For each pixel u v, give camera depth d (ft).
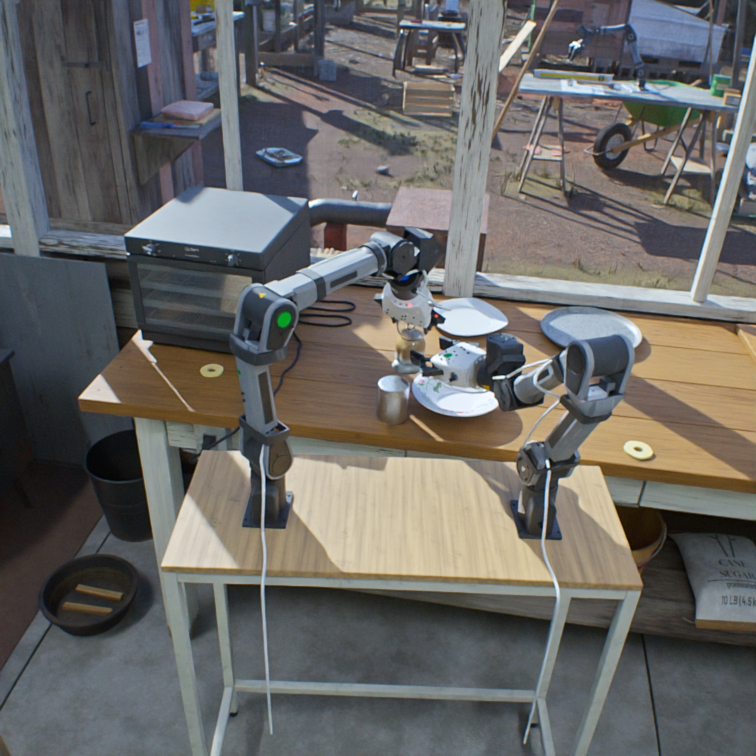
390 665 7.108
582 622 6.758
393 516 4.633
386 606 7.694
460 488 4.883
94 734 6.377
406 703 6.779
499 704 6.808
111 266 8.083
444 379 5.043
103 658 7.039
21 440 8.123
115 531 8.282
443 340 5.365
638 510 7.270
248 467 4.977
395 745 6.435
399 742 6.460
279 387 5.859
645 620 6.771
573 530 4.600
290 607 7.636
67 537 8.318
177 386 5.843
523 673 7.095
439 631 7.461
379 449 5.738
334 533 4.489
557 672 7.119
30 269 7.902
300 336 6.595
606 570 4.334
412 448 5.441
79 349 8.357
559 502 4.811
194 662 7.050
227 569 4.231
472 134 6.625
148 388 5.803
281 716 6.621
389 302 4.889
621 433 5.555
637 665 7.216
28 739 6.278
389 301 4.875
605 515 4.727
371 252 4.302
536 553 4.423
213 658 7.096
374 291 7.428
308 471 4.965
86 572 7.745
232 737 6.432
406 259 4.420
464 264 7.272
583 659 7.254
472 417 5.648
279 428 4.376
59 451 9.218
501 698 6.406
